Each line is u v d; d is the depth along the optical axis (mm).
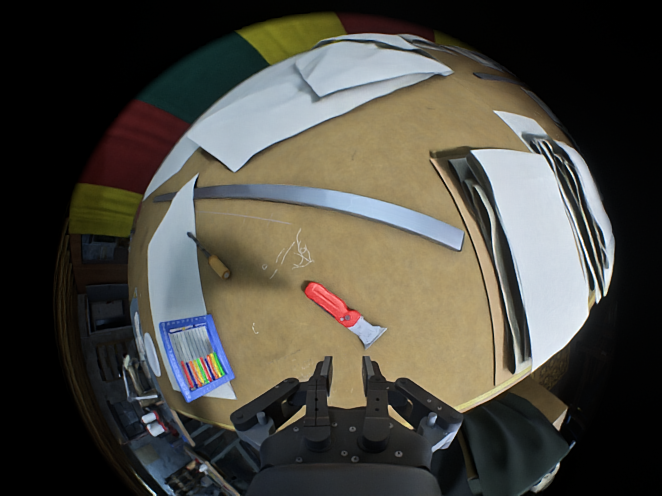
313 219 365
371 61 178
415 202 306
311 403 88
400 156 303
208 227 466
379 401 87
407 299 323
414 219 293
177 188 568
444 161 271
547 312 171
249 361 435
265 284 404
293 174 374
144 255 727
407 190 308
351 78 217
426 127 273
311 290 349
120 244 2906
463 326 293
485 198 219
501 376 258
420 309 317
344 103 293
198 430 940
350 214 338
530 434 261
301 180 368
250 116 321
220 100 532
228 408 490
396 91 272
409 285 320
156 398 807
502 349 259
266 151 396
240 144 373
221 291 451
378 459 53
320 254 364
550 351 159
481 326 281
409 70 175
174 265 544
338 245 353
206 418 563
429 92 239
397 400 109
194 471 2663
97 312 2306
